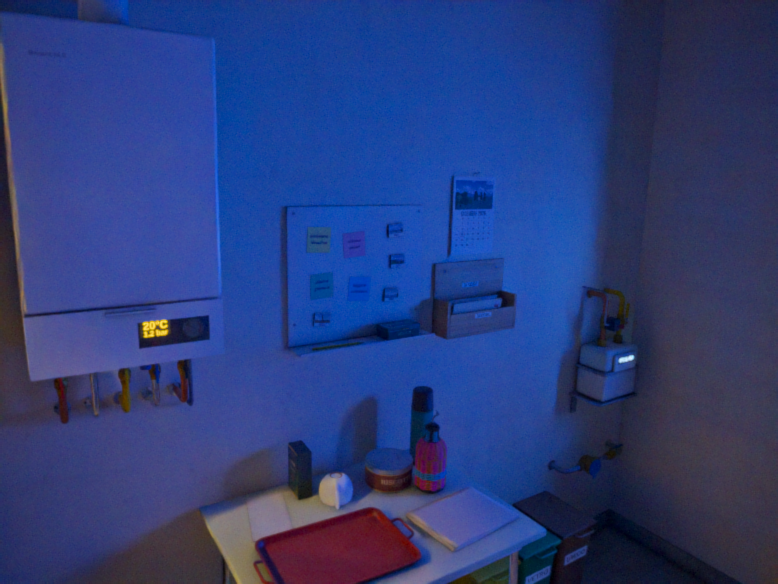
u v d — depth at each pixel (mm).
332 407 1864
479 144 1991
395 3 1715
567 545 2216
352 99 1699
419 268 1935
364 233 1792
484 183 2026
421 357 2027
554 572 2249
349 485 1705
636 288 2656
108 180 1137
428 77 1828
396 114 1790
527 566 2090
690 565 2527
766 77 2100
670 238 2495
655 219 2547
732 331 2302
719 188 2293
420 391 1885
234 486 1725
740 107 2191
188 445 1622
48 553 1464
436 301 1987
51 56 1043
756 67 2125
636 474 2744
